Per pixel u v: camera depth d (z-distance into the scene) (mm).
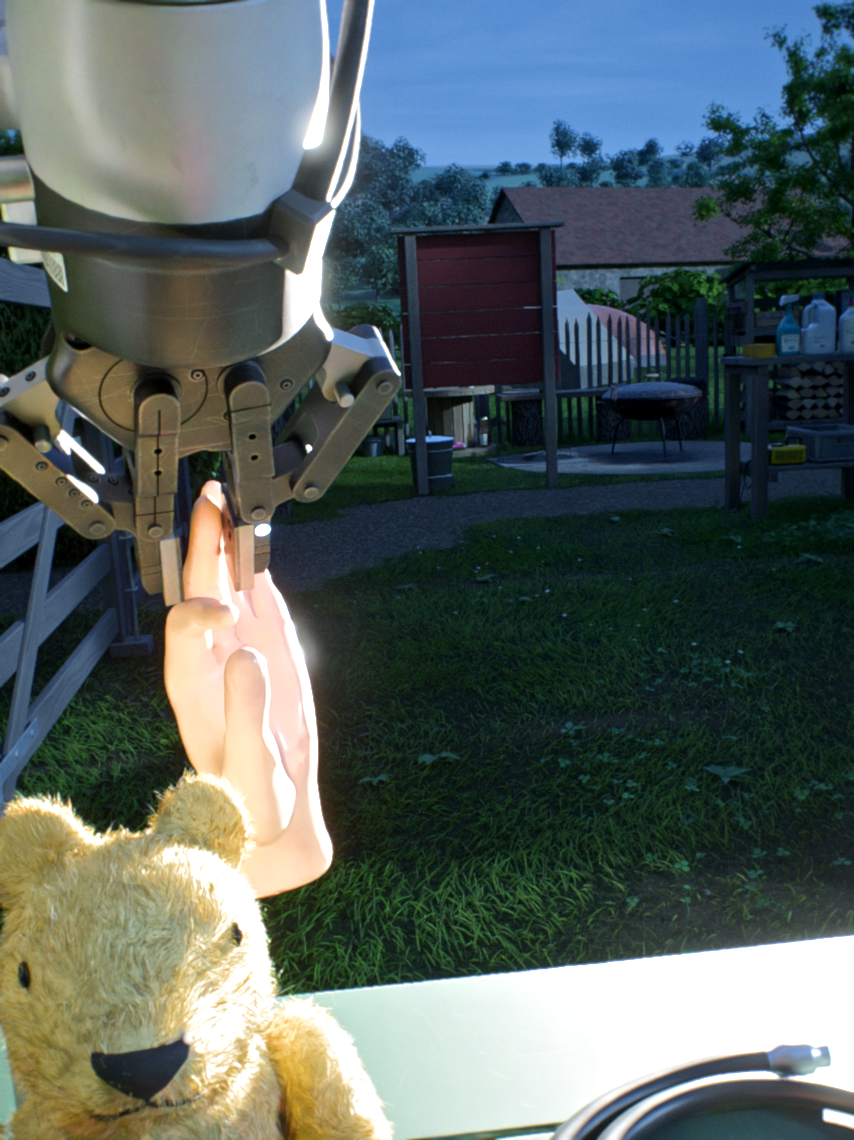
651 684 2902
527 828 2090
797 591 3796
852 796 2133
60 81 245
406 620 3648
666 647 3232
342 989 1598
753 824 2057
